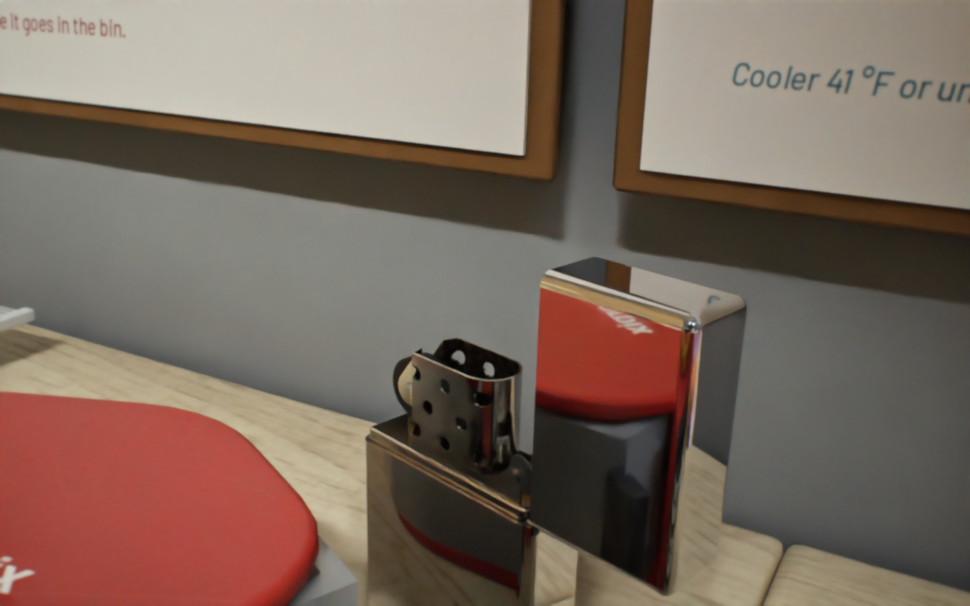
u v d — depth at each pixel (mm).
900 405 178
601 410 117
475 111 185
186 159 250
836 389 183
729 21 158
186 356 272
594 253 200
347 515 196
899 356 176
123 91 230
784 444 192
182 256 261
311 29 199
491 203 209
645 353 110
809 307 181
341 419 238
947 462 177
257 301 252
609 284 115
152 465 130
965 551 180
